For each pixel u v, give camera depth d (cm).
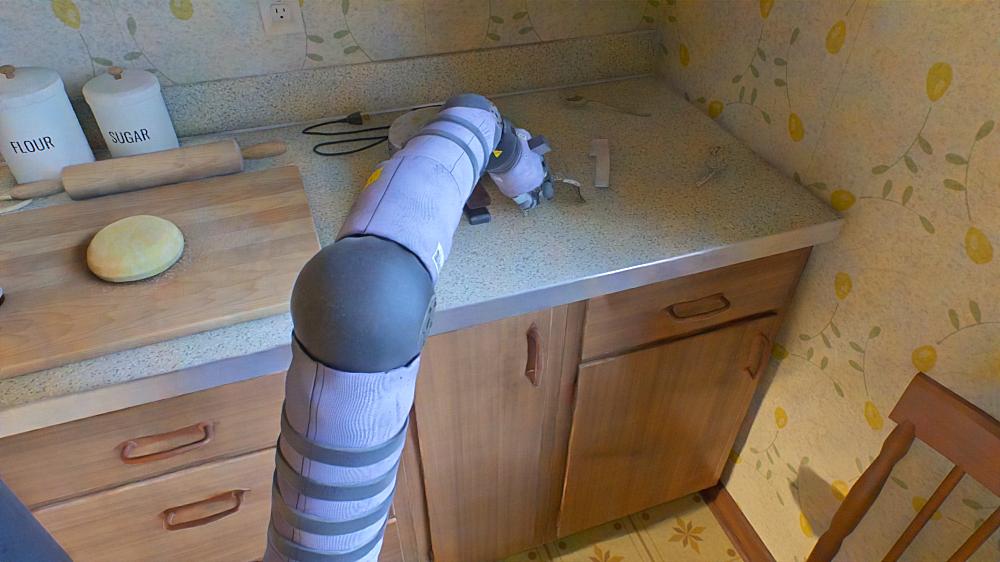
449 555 129.3
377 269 40.4
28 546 46.1
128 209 97.7
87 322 78.4
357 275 40.0
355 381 41.5
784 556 138.5
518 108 130.7
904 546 87.3
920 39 85.1
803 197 105.3
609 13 134.7
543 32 132.3
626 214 100.9
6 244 90.5
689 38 132.8
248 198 100.3
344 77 122.1
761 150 119.0
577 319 98.8
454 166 52.6
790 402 126.0
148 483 88.1
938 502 82.6
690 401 123.8
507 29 129.3
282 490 46.5
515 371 99.9
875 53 92.0
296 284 42.0
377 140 119.4
